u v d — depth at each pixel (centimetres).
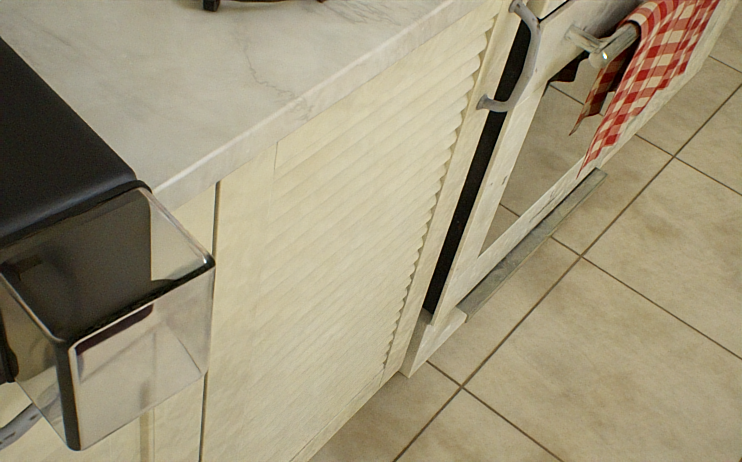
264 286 84.6
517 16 95.7
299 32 68.0
